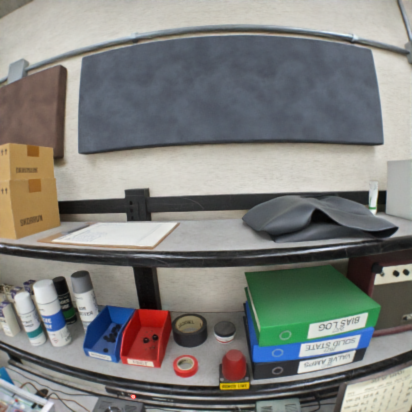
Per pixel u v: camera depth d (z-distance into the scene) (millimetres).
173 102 629
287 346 394
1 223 437
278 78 605
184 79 618
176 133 641
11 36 655
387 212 589
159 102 630
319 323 380
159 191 722
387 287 444
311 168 691
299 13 615
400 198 525
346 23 608
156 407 767
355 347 384
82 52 656
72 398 732
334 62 586
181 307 775
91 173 724
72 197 739
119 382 391
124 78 623
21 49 665
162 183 718
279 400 676
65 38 658
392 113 647
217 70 610
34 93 638
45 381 789
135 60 614
